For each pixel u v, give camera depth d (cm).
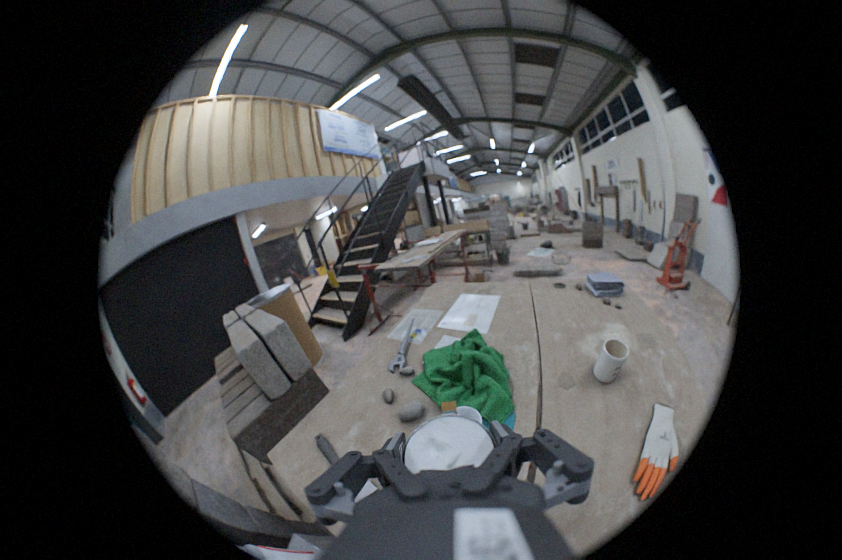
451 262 414.4
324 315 247.4
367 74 268.4
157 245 69.5
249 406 37.0
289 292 154.1
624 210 308.5
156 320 69.0
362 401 45.1
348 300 232.9
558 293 71.6
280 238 573.9
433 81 395.4
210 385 126.9
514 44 143.7
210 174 128.4
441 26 129.8
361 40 160.4
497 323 65.9
